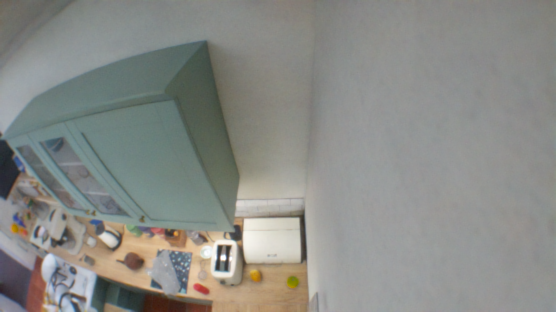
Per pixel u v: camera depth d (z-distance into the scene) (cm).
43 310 70.7
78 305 62.0
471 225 9.8
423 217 15.4
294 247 131.1
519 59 5.5
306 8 61.4
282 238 132.6
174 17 59.6
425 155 15.3
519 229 6.1
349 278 36.6
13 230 108.9
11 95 58.0
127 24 57.3
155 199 82.6
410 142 17.6
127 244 139.9
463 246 10.2
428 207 14.8
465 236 10.2
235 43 69.7
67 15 44.9
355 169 34.6
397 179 20.3
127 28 58.5
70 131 51.4
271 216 156.7
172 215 92.6
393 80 19.7
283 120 95.9
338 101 43.8
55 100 52.0
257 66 76.9
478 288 8.0
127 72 54.7
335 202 50.3
